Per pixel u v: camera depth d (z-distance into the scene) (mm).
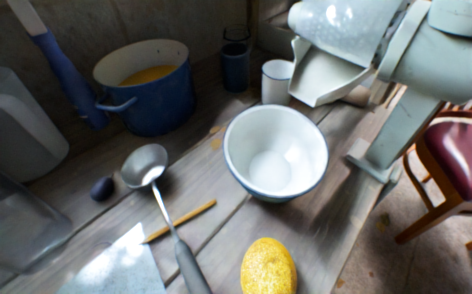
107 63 397
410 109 246
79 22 405
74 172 345
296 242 255
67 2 380
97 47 446
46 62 396
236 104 468
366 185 309
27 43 366
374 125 402
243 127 338
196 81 548
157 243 260
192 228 272
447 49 187
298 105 457
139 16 478
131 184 295
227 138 292
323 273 231
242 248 253
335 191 304
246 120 337
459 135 807
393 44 213
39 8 357
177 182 324
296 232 264
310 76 313
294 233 263
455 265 917
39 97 412
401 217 1077
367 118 418
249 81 539
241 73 451
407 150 997
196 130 409
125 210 293
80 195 313
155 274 235
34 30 285
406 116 253
